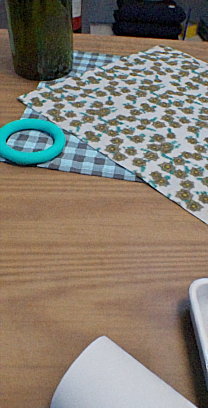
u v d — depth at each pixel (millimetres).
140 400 172
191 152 381
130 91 461
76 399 176
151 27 1671
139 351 234
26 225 300
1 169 346
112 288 265
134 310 254
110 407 171
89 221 308
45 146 373
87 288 263
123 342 238
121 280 270
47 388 215
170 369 228
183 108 440
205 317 249
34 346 231
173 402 175
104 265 278
